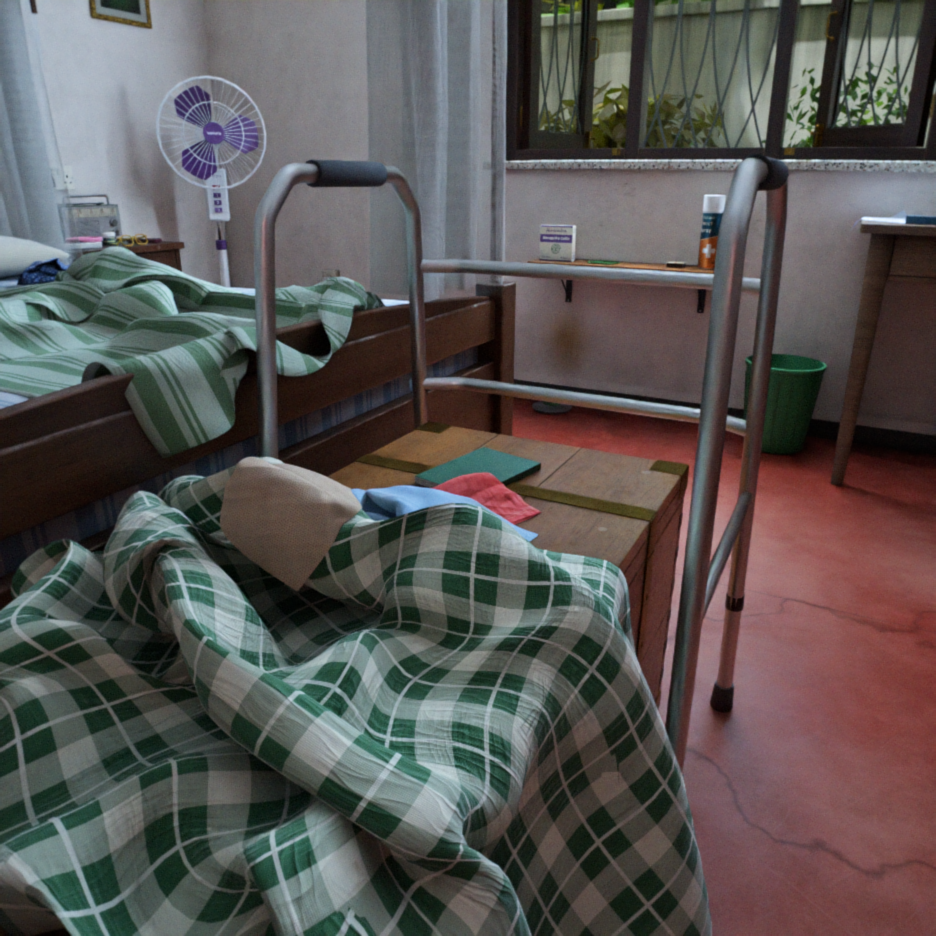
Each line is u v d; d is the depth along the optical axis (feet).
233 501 1.974
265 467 1.991
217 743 1.628
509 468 3.220
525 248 9.294
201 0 10.303
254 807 1.426
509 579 2.007
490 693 1.804
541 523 2.780
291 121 10.291
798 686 4.215
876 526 6.192
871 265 6.285
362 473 3.253
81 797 1.485
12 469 2.325
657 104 8.360
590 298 9.110
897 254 6.182
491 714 1.729
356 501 2.242
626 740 1.970
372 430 4.150
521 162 8.857
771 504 6.622
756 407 3.317
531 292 9.449
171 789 1.409
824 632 4.724
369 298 4.122
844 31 7.905
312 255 10.871
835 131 8.190
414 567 2.048
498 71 4.790
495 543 2.058
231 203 11.269
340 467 3.938
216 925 1.226
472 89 4.585
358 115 9.775
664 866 1.983
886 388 7.877
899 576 5.396
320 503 2.018
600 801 1.979
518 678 1.848
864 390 7.988
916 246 6.097
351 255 10.550
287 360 3.253
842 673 4.323
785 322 8.146
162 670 1.896
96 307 4.403
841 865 3.081
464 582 1.990
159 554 1.886
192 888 1.296
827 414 8.249
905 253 6.152
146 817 1.362
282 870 1.185
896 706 4.039
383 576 2.082
